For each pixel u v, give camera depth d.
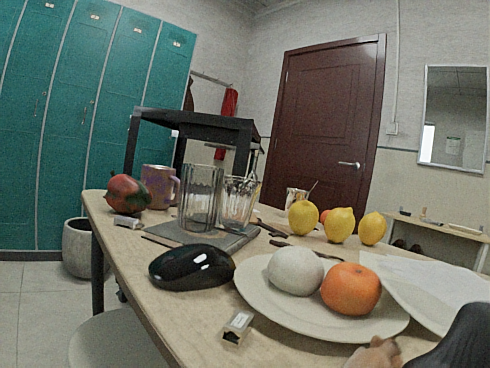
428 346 0.168
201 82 2.491
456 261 1.060
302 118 2.143
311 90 2.080
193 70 2.405
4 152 1.134
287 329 0.195
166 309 0.196
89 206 0.451
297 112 2.194
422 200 1.370
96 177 1.549
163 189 0.525
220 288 0.252
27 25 1.044
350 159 1.789
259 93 2.585
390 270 0.368
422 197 1.371
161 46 1.644
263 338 0.179
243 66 2.784
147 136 1.731
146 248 0.318
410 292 0.281
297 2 2.201
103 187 1.592
